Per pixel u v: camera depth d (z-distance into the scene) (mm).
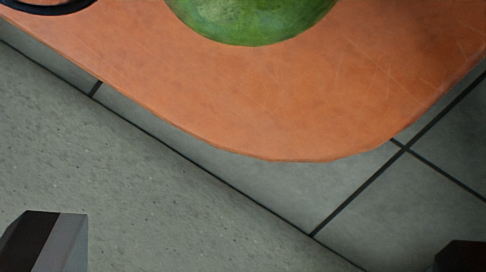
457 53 407
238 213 1580
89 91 1570
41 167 1491
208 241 1540
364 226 1571
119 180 1529
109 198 1510
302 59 429
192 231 1537
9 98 1520
